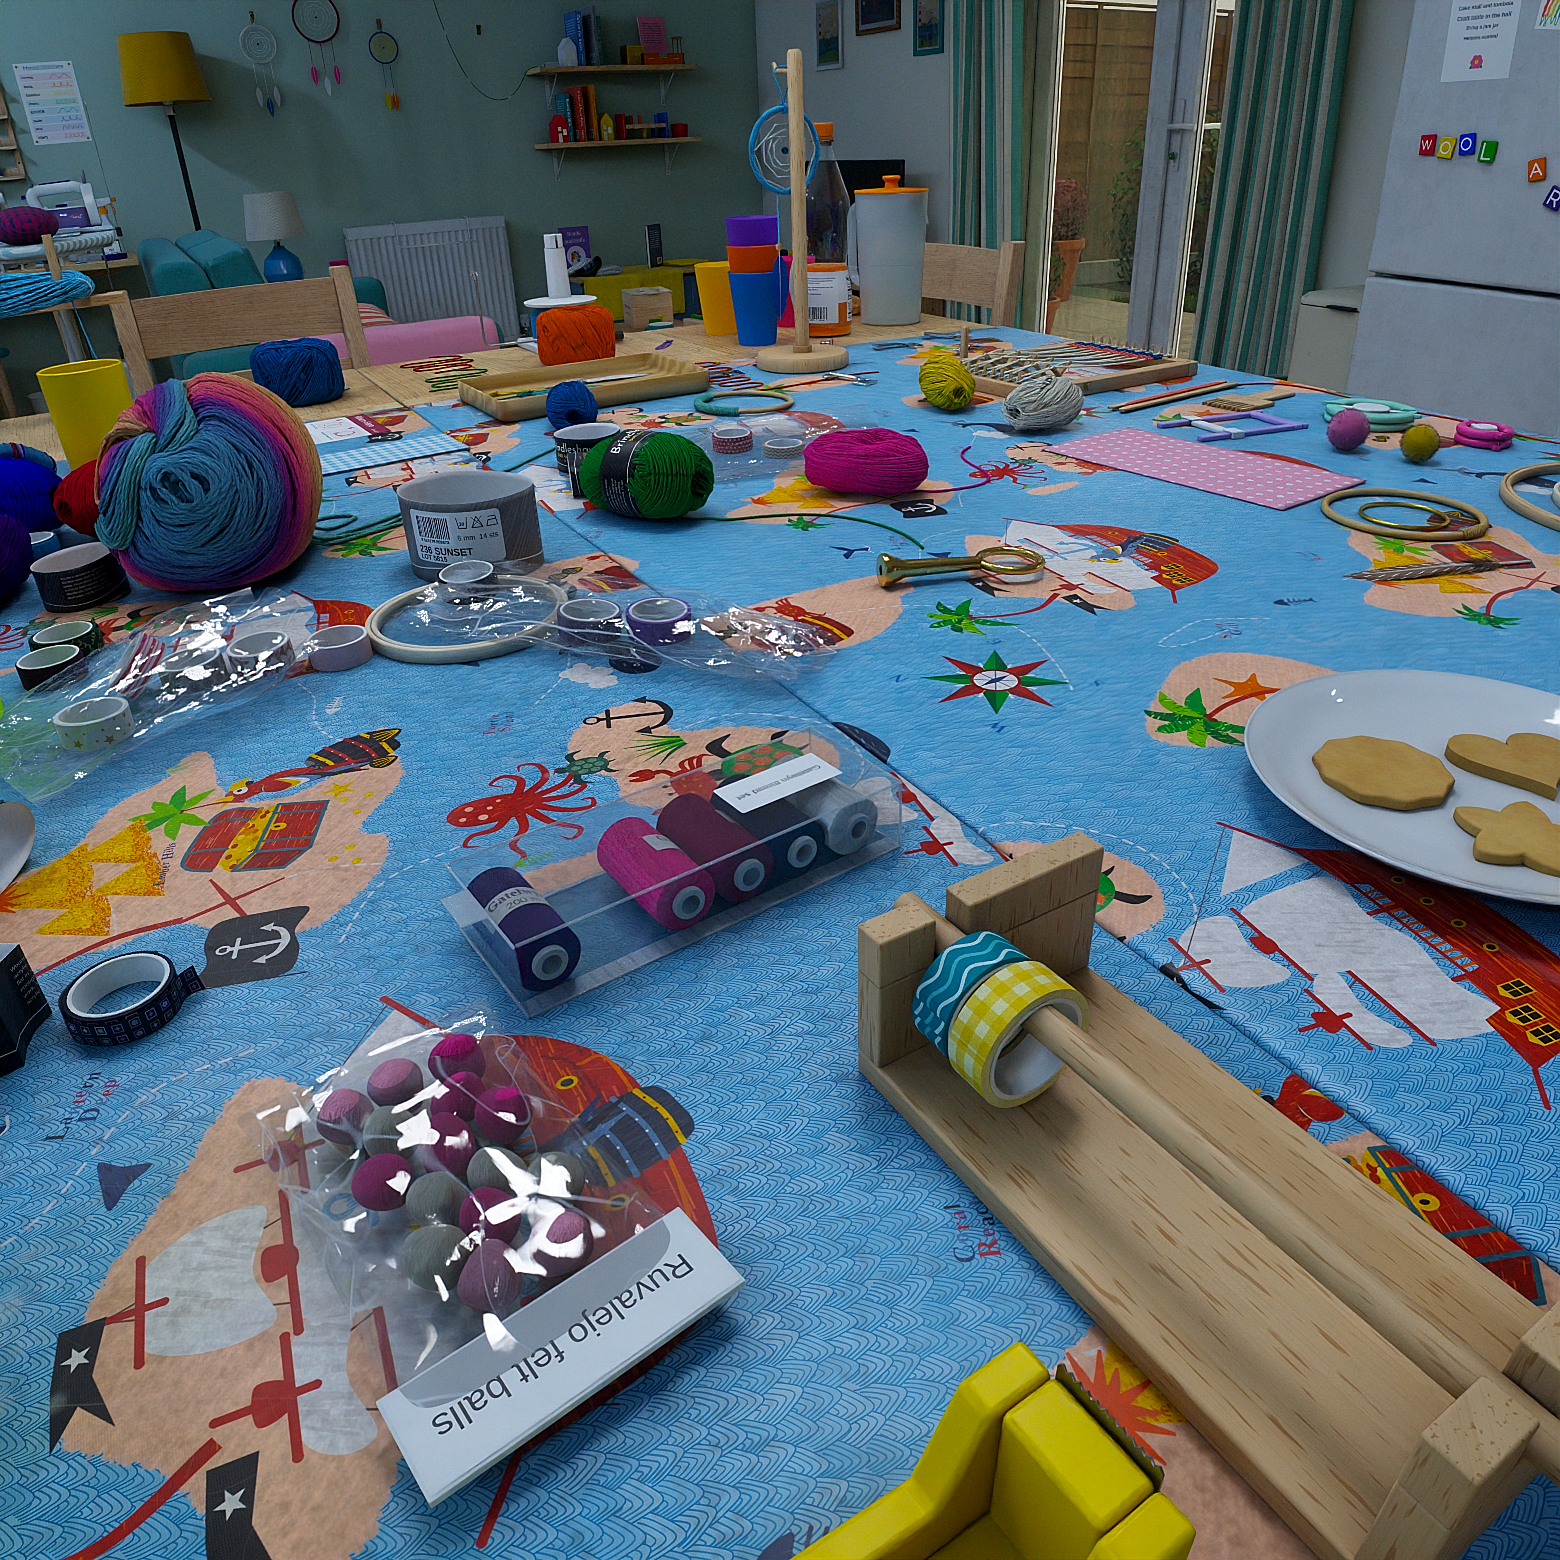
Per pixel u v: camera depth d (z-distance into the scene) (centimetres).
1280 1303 26.9
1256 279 335.8
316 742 56.9
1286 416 112.2
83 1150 33.6
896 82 470.0
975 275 184.2
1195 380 128.8
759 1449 25.4
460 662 64.9
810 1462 25.1
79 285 128.0
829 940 41.6
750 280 153.6
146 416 73.8
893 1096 34.0
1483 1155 31.7
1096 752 53.2
